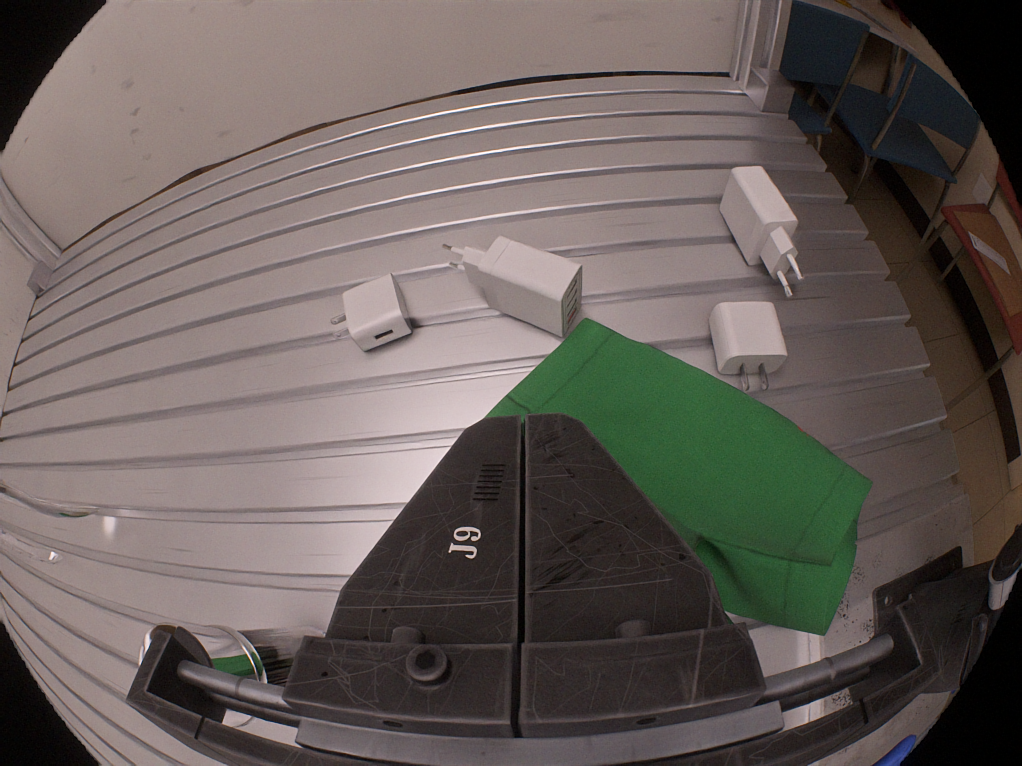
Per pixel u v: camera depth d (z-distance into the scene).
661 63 0.392
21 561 0.287
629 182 0.332
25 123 0.230
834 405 0.238
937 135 0.833
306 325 0.319
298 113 0.423
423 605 0.074
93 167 0.387
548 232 0.321
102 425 0.335
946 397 0.924
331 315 0.319
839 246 0.283
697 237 0.304
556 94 0.397
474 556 0.083
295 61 0.360
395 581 0.079
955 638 0.095
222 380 0.312
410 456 0.267
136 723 0.203
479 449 0.113
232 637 0.152
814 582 0.158
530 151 0.371
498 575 0.079
